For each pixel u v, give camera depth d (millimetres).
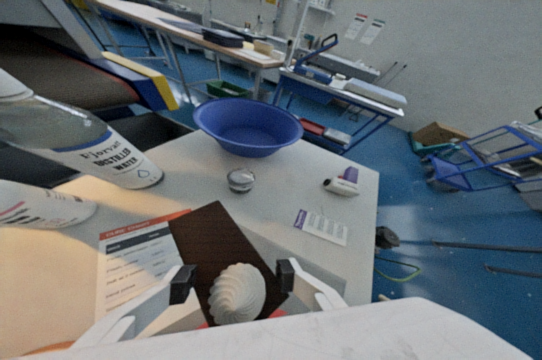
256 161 402
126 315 53
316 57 2202
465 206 1752
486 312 981
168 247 227
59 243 203
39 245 197
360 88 1246
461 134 2280
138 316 57
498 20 1702
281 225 294
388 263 1058
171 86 2116
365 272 269
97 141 158
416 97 2595
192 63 2971
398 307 55
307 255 266
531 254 1453
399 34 2103
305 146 508
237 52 1258
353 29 2257
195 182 316
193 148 382
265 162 408
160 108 675
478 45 1895
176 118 1640
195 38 1280
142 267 205
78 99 458
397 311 53
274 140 487
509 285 1160
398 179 1819
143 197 270
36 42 575
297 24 1143
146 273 201
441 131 2338
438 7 1800
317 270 253
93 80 488
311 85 1281
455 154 2855
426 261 1138
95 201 248
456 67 2122
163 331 172
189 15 2869
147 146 807
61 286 178
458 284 1070
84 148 152
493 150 2737
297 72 1301
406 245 1195
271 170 392
